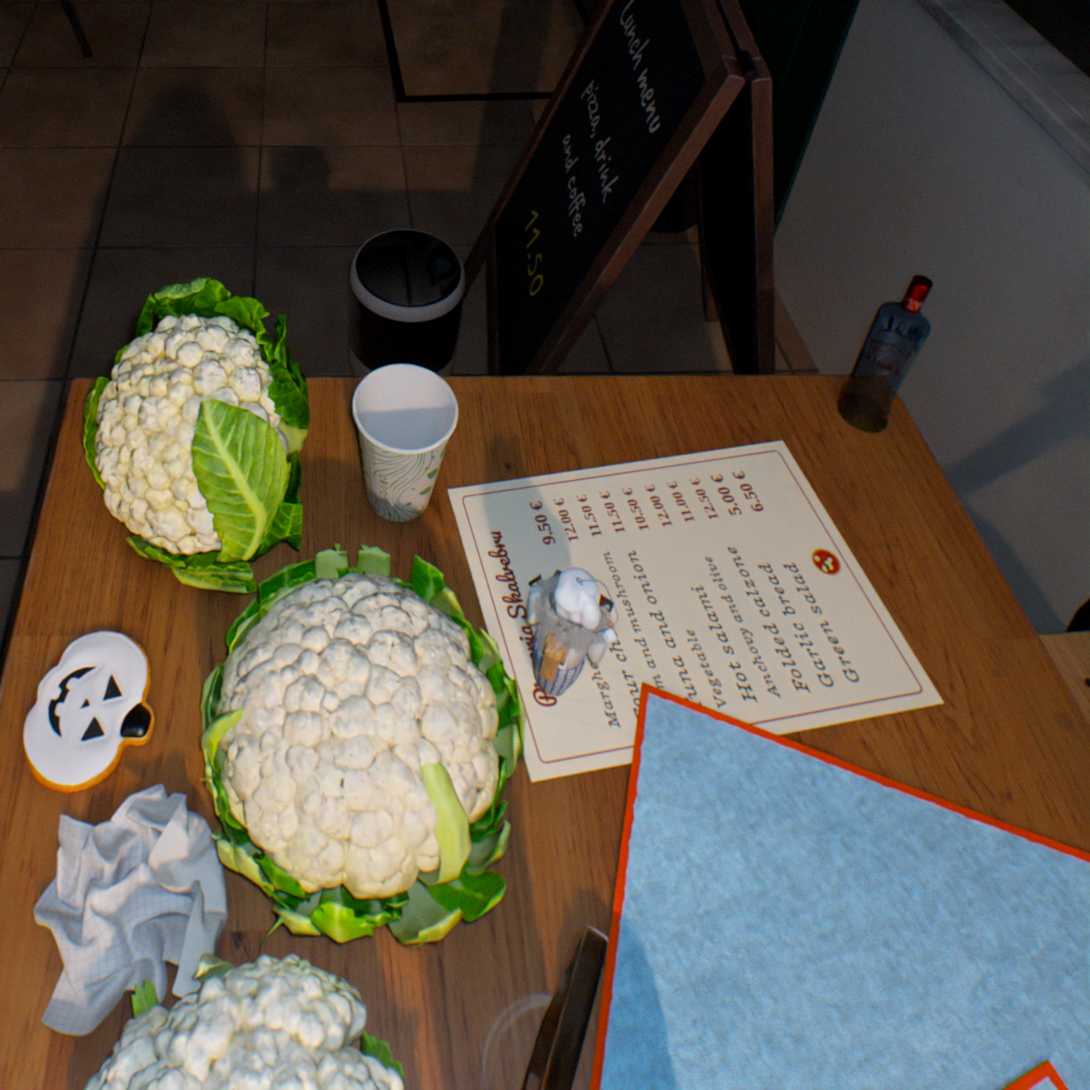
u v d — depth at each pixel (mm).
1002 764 661
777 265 2016
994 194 1384
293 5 2913
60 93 2543
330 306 1971
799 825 629
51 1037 547
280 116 2476
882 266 1652
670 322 1949
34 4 2901
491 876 564
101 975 560
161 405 708
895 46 1613
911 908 595
